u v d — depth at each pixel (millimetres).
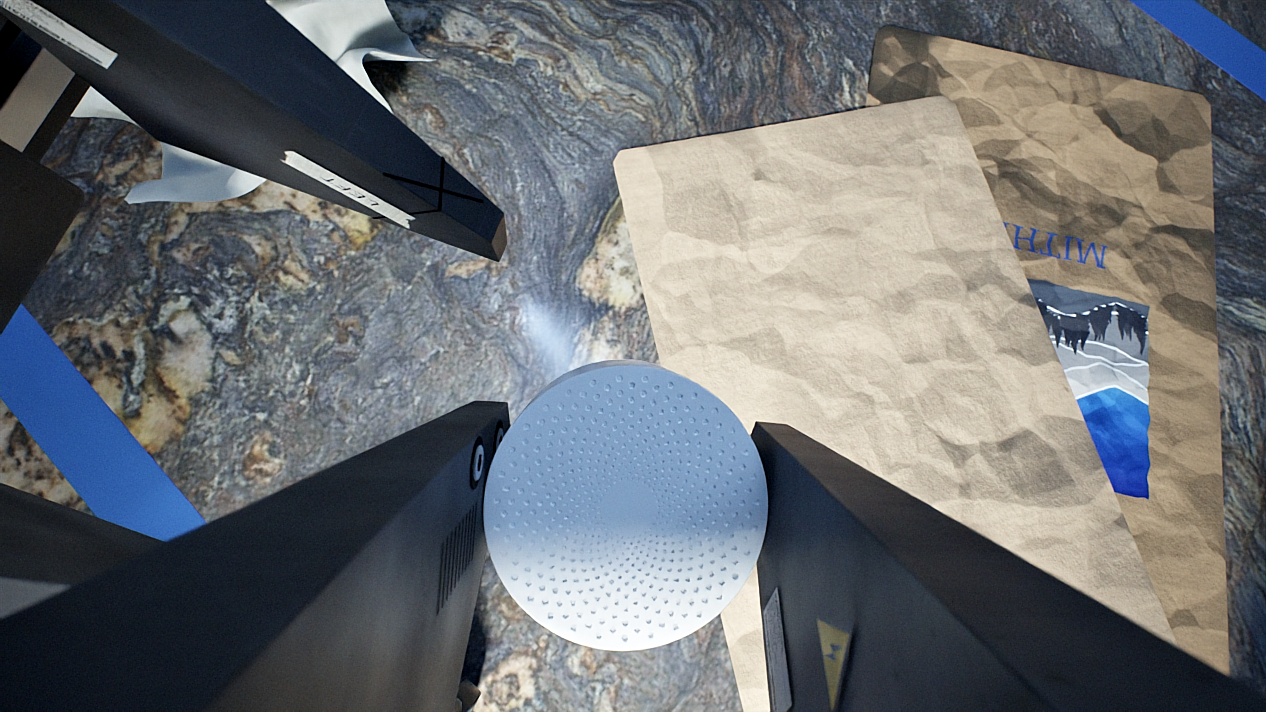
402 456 83
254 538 55
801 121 327
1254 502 284
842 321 296
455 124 319
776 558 105
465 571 98
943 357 294
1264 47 356
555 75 329
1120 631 52
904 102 332
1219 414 294
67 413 271
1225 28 358
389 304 291
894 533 70
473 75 327
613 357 289
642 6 344
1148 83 344
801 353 292
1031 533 274
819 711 80
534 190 310
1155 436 289
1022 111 335
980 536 72
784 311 298
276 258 295
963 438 284
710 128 325
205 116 105
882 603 65
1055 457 283
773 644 102
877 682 65
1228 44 355
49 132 121
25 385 273
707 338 292
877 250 307
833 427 282
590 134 321
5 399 271
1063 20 355
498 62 330
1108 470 284
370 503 65
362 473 75
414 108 320
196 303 287
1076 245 315
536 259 301
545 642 255
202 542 54
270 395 277
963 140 327
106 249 292
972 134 330
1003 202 319
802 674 88
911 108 330
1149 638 51
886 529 71
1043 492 279
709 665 256
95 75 104
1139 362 299
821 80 336
